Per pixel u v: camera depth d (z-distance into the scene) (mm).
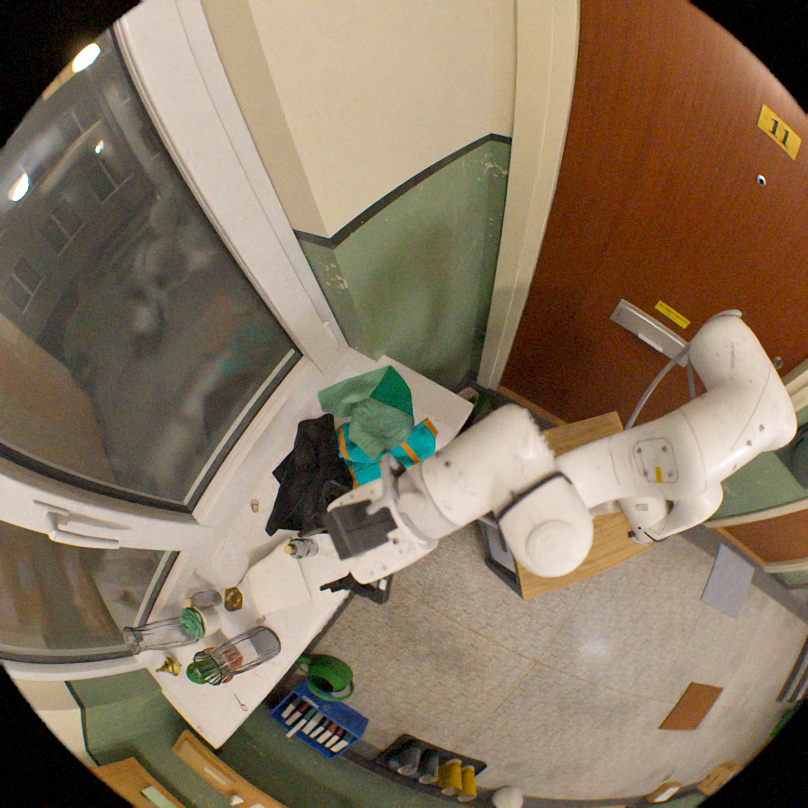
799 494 464
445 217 594
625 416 1146
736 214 285
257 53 115
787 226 174
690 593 1046
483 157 562
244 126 216
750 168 170
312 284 499
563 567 196
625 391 1032
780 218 180
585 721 847
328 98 214
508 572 870
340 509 230
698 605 995
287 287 428
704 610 965
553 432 782
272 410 561
